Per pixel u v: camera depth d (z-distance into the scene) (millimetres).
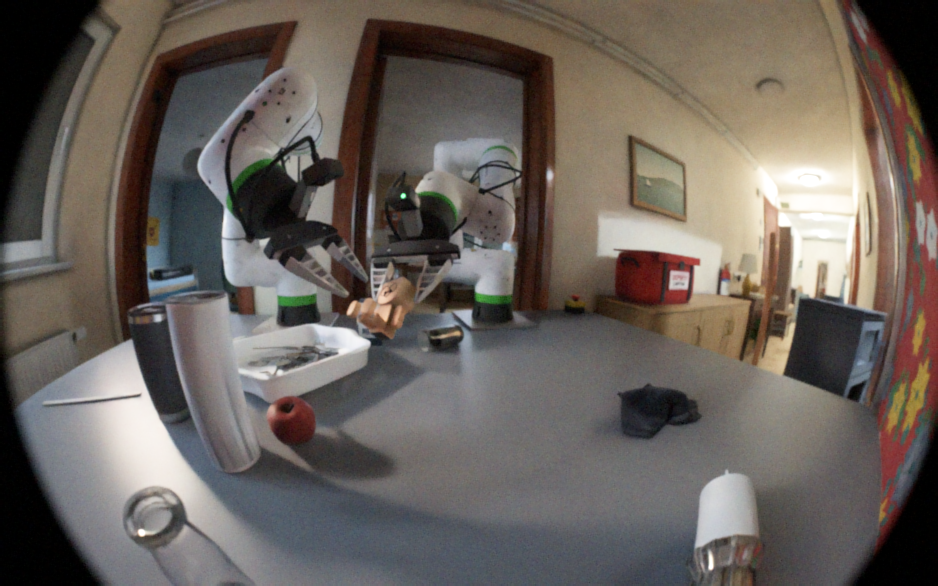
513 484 266
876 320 378
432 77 2010
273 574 106
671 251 1670
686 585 99
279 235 280
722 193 1888
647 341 808
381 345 693
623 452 307
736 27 661
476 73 1946
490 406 440
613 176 1405
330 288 311
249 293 911
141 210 711
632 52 1341
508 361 643
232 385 215
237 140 259
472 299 5802
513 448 332
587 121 1300
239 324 726
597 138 1336
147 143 629
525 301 1419
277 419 256
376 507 216
